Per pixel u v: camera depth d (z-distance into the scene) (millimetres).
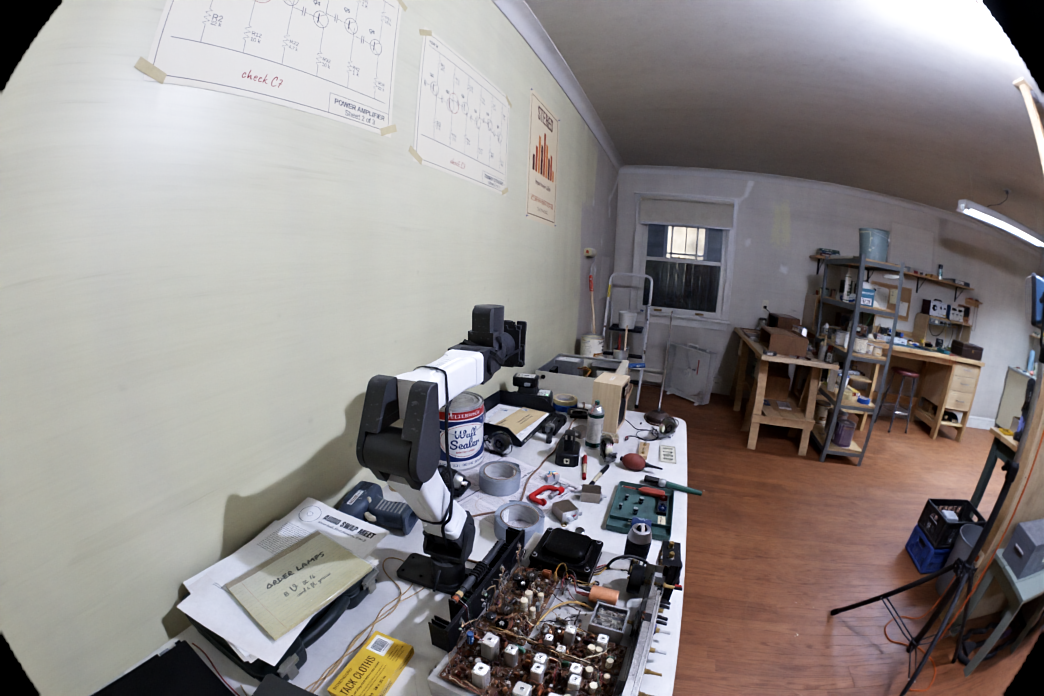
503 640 482
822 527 1757
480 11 1048
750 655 1077
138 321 404
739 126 2253
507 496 967
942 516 1168
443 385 534
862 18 731
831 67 1174
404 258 977
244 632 398
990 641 458
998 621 604
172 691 291
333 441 822
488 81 1197
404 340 1029
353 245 804
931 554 1164
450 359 593
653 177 3806
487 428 1269
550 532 709
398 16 733
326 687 416
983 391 2682
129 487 394
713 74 1603
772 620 1220
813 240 3324
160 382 447
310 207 674
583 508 923
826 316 3441
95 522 329
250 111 496
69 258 284
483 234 1357
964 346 2364
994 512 558
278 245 624
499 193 1421
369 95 737
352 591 564
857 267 2670
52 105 173
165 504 452
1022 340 2258
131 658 322
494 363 683
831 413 2664
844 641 1010
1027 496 620
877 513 1779
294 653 413
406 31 777
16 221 185
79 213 283
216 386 545
